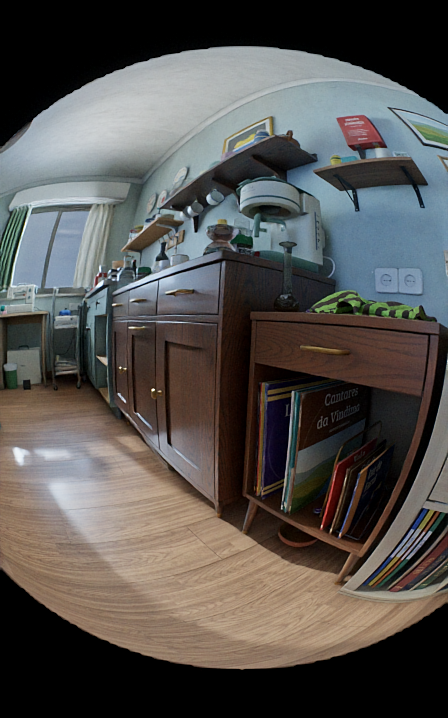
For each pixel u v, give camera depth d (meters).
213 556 0.548
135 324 1.039
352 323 0.399
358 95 0.365
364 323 0.382
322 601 0.321
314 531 0.465
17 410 1.293
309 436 0.537
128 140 1.496
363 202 0.701
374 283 0.734
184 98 0.898
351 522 0.436
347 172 0.600
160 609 0.270
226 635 0.184
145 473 0.977
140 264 2.350
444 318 0.562
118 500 0.750
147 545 0.549
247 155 0.809
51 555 0.303
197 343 0.655
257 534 0.664
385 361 0.361
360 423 0.695
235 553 0.568
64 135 0.755
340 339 0.422
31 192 1.459
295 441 0.531
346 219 0.770
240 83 0.686
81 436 1.201
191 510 0.773
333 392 0.579
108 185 2.193
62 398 1.761
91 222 2.385
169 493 0.861
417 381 0.319
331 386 0.584
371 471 0.438
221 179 1.053
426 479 0.273
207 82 0.629
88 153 1.468
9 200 1.273
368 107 0.416
